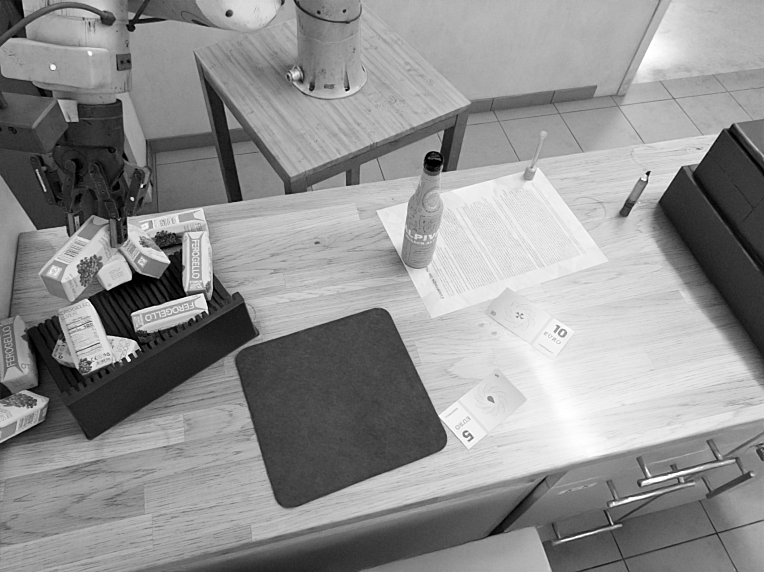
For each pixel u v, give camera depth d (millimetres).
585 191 1100
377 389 850
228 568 965
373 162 2472
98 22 587
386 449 800
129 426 803
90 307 789
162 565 715
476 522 1172
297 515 749
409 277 968
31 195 1460
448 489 777
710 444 950
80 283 678
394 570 919
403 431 816
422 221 875
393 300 941
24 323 846
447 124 1238
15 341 816
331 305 929
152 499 751
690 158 1166
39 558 706
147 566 708
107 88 616
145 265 862
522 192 1090
